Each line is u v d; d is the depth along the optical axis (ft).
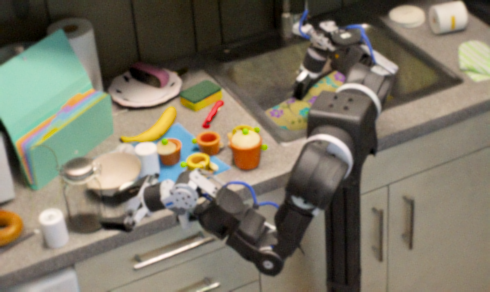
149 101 8.978
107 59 9.303
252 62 9.522
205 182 6.925
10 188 7.905
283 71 9.720
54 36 8.321
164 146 8.107
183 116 8.816
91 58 8.652
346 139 6.689
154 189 7.009
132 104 8.891
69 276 7.621
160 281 8.226
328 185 6.423
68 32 8.696
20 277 7.416
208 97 8.885
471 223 9.637
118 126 8.758
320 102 6.864
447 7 9.538
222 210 6.850
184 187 6.861
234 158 8.119
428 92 8.843
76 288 7.702
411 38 9.622
